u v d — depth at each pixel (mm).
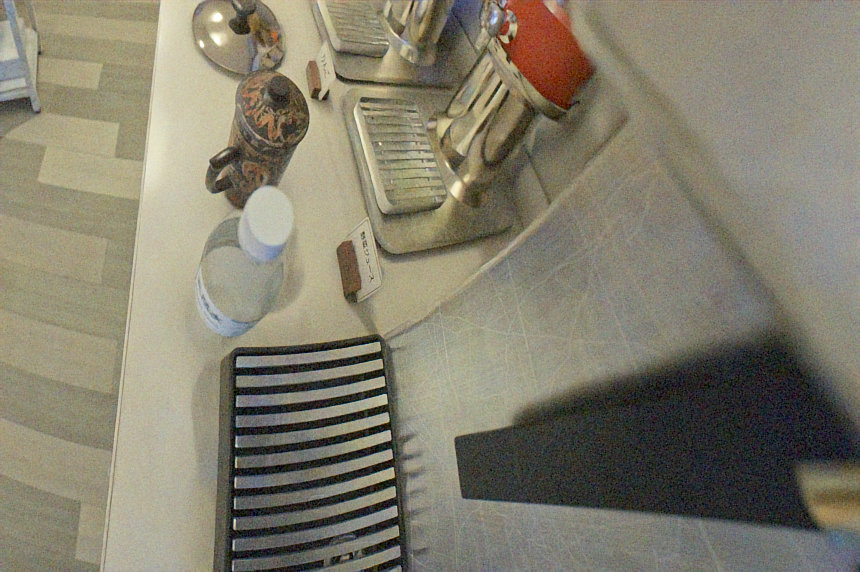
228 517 165
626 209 57
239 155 346
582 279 73
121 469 225
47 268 1150
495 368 112
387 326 289
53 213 1290
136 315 320
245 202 378
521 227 322
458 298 162
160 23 607
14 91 1499
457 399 134
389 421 192
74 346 985
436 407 150
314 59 536
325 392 218
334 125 472
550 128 299
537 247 105
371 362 226
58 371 928
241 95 342
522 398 87
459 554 81
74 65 1800
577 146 244
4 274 1117
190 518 197
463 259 318
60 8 2095
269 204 181
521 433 68
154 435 246
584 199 80
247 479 182
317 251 357
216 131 469
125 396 269
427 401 161
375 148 400
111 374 936
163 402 266
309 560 134
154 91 512
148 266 354
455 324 158
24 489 675
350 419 227
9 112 1591
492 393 108
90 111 1617
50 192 1347
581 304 70
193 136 463
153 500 208
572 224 85
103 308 1075
